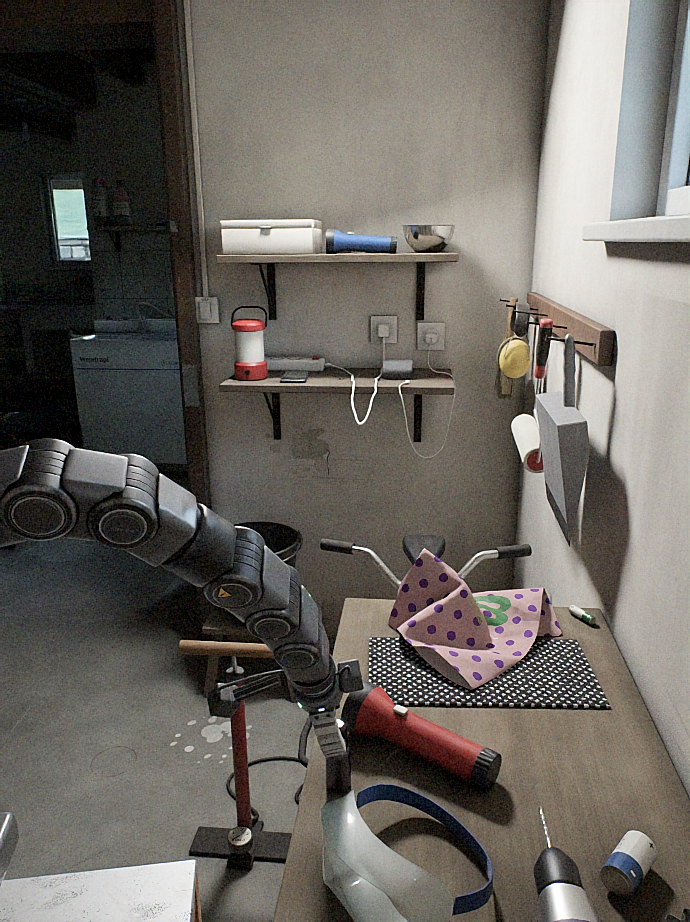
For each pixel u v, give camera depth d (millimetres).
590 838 763
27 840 1780
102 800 1905
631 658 1069
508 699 988
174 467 4497
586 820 787
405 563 2472
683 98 1143
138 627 2758
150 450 4474
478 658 1052
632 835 726
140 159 4513
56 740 2136
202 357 2331
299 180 2140
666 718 915
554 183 1806
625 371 1135
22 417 4604
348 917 677
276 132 2107
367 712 891
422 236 1988
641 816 792
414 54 2010
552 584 1712
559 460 1199
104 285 4764
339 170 2120
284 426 2371
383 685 1022
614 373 1200
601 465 1273
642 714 961
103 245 4696
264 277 2123
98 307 4822
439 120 2053
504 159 2066
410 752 873
